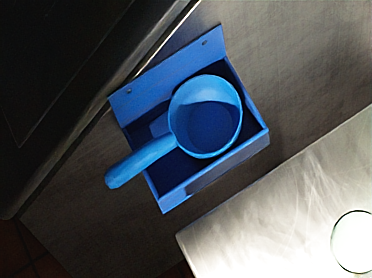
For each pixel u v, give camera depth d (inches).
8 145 48.52
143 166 45.72
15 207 48.63
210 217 43.27
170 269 78.40
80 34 44.98
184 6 41.88
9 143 48.47
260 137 45.85
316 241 42.17
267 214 42.95
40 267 79.97
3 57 48.80
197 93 47.86
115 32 43.63
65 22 45.71
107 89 44.16
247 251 42.45
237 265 42.27
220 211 43.31
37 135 47.02
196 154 45.52
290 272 41.82
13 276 79.99
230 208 43.30
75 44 45.19
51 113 46.37
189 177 47.23
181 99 47.41
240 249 42.53
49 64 46.38
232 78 47.81
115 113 45.74
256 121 46.86
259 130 47.29
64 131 45.72
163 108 48.35
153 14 42.12
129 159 45.58
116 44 43.57
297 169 43.54
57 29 46.07
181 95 47.21
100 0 44.16
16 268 80.22
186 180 45.35
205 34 44.51
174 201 46.28
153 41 42.87
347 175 43.10
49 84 46.34
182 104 47.69
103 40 44.13
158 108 48.01
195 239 42.98
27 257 80.46
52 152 46.35
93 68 44.51
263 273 41.98
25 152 47.60
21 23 47.91
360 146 43.52
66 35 45.63
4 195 48.66
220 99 47.91
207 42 45.18
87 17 44.70
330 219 42.45
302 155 43.75
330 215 42.52
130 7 43.05
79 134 46.31
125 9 43.11
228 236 42.83
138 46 42.75
